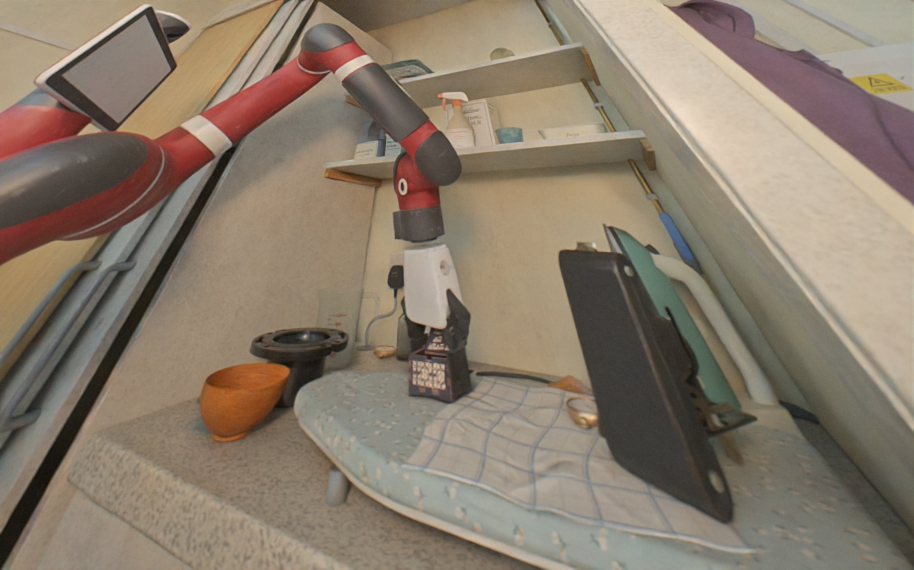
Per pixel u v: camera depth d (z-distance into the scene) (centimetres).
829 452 36.1
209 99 80.0
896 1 76.8
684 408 24.8
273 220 69.1
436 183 48.7
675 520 21.3
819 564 18.7
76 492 35.7
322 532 25.8
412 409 34.8
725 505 21.3
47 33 95.5
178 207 57.3
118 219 35.8
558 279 65.3
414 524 26.6
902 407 14.1
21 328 42.6
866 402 17.5
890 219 17.4
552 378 54.2
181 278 52.0
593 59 75.0
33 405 39.5
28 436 36.7
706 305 47.8
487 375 54.9
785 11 87.0
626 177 73.7
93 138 33.0
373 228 92.0
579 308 32.5
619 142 60.8
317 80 69.7
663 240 62.7
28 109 32.9
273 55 93.0
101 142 32.6
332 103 102.9
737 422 26.4
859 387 17.3
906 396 13.7
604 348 29.3
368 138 97.2
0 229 24.6
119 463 34.5
